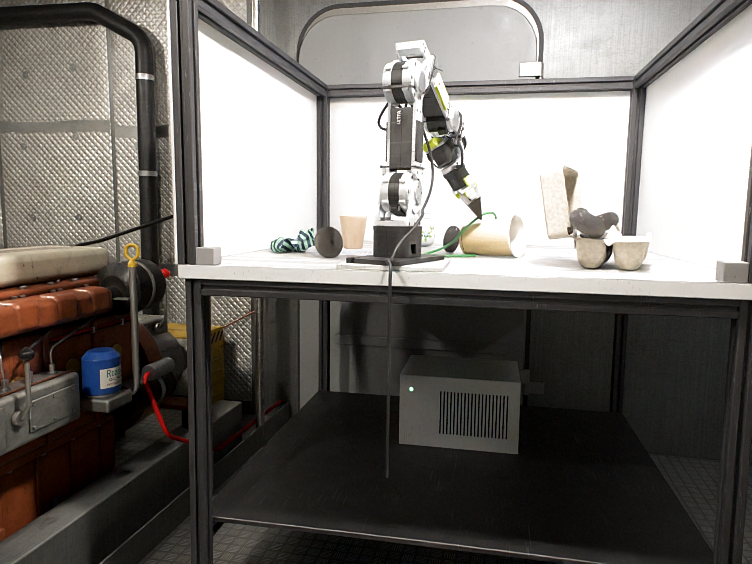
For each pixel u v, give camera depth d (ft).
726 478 3.508
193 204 3.909
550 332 7.507
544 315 7.499
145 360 5.907
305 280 3.821
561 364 7.521
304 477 4.949
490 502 4.574
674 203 5.146
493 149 6.745
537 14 7.125
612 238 4.094
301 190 6.501
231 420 6.995
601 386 7.443
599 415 6.567
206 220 4.360
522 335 7.459
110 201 8.681
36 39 8.634
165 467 5.672
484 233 4.920
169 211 8.481
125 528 5.115
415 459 5.333
